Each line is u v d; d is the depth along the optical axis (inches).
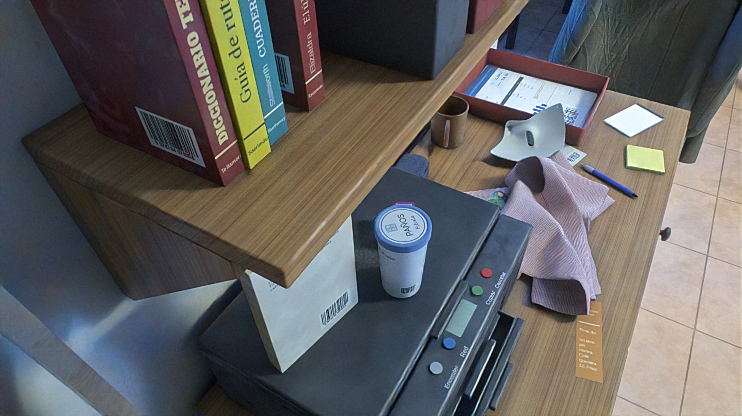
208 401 30.05
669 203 80.79
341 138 15.61
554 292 34.11
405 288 25.89
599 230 38.56
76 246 19.35
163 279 17.66
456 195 31.94
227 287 29.29
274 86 14.54
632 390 59.86
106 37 12.28
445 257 28.53
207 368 30.52
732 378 60.58
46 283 18.78
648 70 75.19
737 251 73.79
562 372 30.76
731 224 77.42
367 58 18.49
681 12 68.62
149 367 25.73
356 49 18.48
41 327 13.88
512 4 21.74
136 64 12.38
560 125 44.54
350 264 23.85
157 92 12.73
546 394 29.85
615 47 75.18
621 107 49.43
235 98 13.06
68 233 18.84
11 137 15.83
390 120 16.19
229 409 29.69
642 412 58.05
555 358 31.41
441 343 25.52
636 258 36.62
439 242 29.30
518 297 34.56
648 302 68.18
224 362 25.11
